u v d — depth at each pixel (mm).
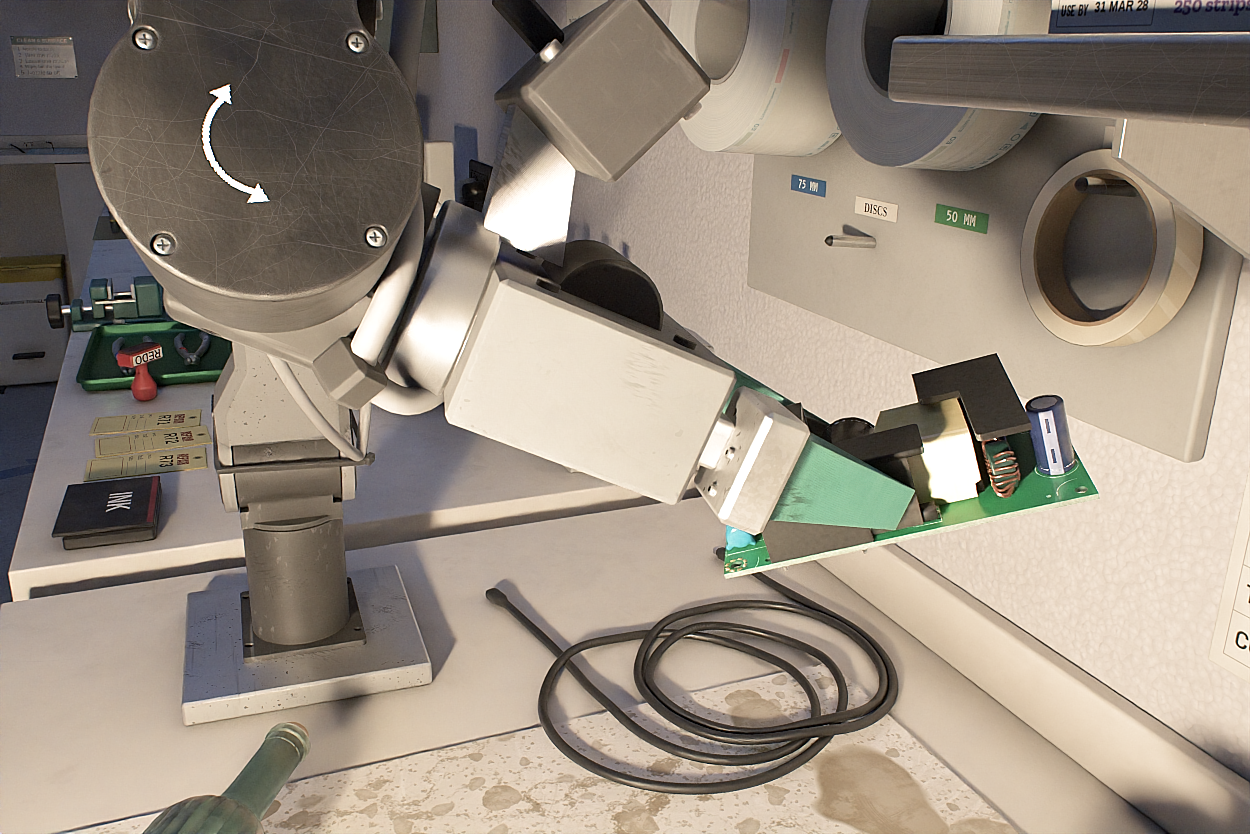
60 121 4235
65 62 4178
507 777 615
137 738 648
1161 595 587
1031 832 581
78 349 1468
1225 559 547
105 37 4207
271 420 665
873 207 763
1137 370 568
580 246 296
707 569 871
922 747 647
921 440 288
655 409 257
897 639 771
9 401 4111
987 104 338
